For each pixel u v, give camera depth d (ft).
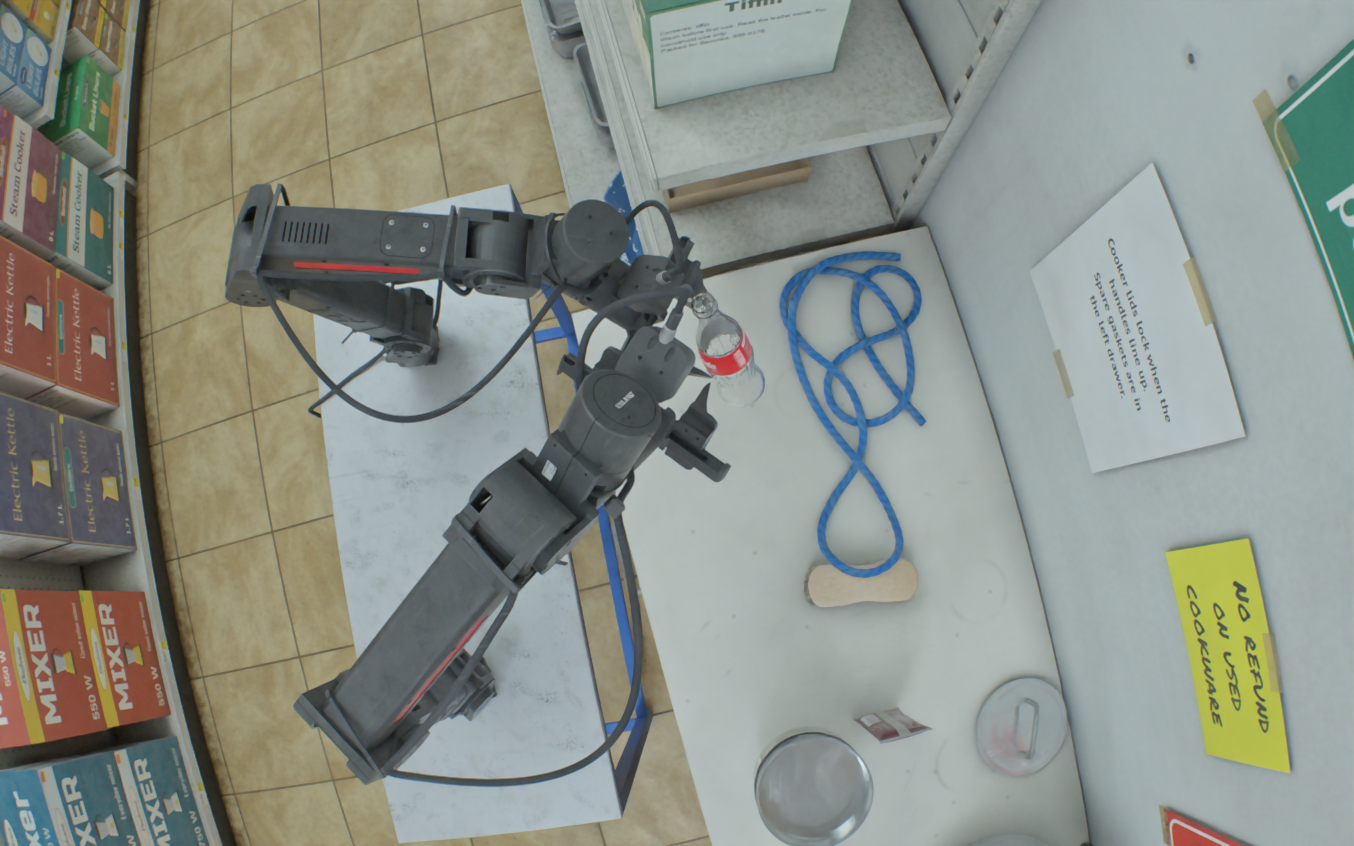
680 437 2.401
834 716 3.303
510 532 1.912
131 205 6.641
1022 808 3.222
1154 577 2.383
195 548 6.240
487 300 3.711
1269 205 1.465
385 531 3.558
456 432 3.622
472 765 3.400
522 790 3.383
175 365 6.485
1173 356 2.006
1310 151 1.262
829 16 2.455
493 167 6.701
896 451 3.466
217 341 6.511
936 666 3.328
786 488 3.448
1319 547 1.537
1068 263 2.460
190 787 5.441
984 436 3.471
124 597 5.388
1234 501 1.874
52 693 4.185
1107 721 2.899
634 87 2.811
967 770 3.256
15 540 4.343
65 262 5.441
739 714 3.310
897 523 3.361
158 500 6.304
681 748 5.990
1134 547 2.486
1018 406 3.197
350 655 6.107
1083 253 2.347
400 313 3.173
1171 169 1.794
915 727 2.828
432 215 2.482
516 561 1.908
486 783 1.978
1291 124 1.290
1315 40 1.140
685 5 2.251
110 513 5.477
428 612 1.957
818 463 3.462
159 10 7.132
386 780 3.388
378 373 3.667
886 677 3.325
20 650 3.989
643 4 2.250
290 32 6.994
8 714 3.822
